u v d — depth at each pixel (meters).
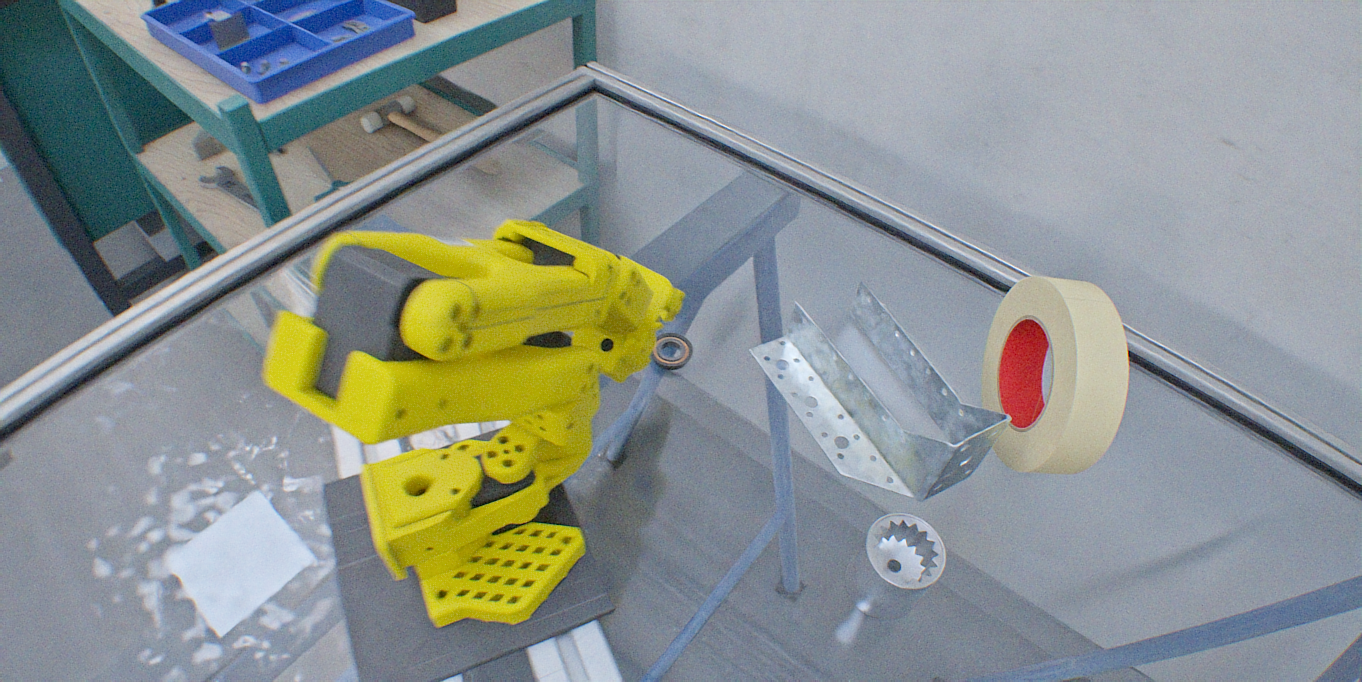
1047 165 0.701
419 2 0.766
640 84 0.811
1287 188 0.554
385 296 0.197
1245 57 0.523
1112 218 0.685
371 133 1.184
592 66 0.836
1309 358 0.614
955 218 0.810
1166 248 0.663
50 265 1.617
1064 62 0.632
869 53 0.761
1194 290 0.665
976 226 0.798
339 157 1.130
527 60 1.146
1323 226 0.547
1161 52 0.569
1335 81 0.483
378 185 0.648
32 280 1.575
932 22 0.695
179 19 0.774
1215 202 0.606
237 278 0.564
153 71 0.694
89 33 0.949
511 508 0.339
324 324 0.204
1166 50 0.565
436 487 0.322
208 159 1.110
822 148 0.877
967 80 0.707
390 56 0.728
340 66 0.699
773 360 0.544
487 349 0.223
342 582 0.355
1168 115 0.594
